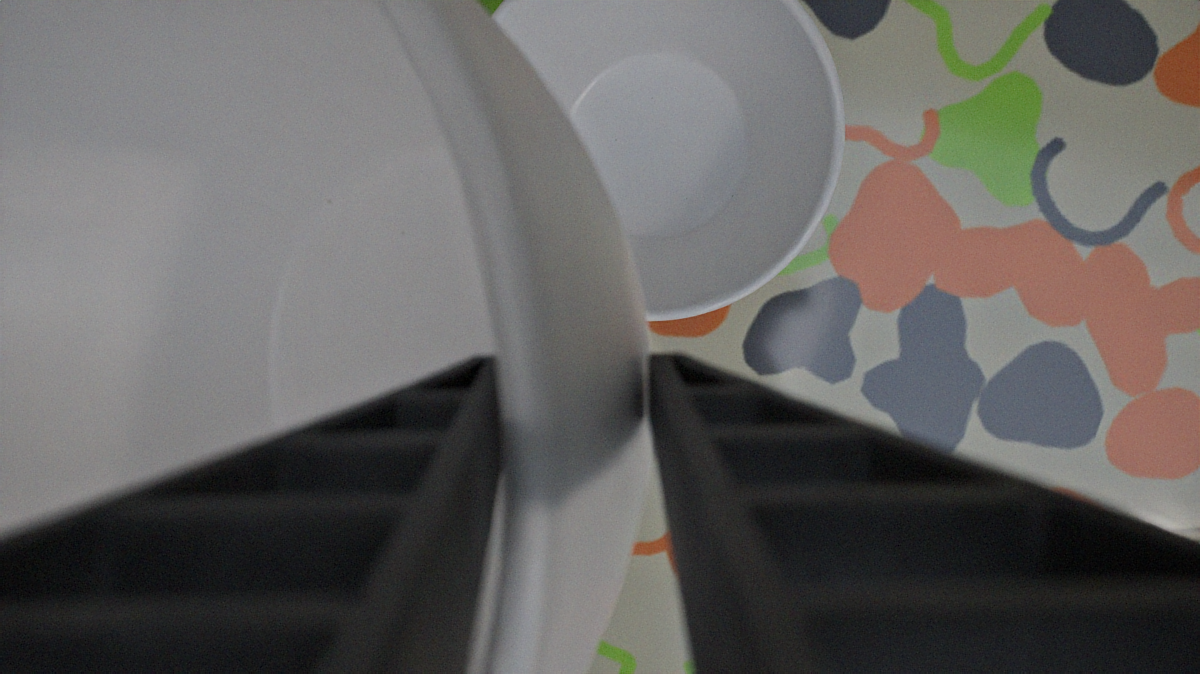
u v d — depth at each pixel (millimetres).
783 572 62
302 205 184
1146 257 416
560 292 91
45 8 149
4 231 170
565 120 114
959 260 424
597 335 98
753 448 77
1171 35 407
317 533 61
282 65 161
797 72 379
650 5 398
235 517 61
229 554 61
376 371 178
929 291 426
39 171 168
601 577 102
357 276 180
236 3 150
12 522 171
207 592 62
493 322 88
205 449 188
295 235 187
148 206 178
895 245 426
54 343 178
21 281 174
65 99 162
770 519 62
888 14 418
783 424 89
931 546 62
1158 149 411
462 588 68
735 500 61
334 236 183
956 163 421
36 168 168
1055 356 423
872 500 62
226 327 190
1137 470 423
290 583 62
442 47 91
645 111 423
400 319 175
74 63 158
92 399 182
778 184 399
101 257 179
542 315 88
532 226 90
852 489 63
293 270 189
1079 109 413
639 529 449
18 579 56
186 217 181
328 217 184
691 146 422
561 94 419
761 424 93
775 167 403
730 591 51
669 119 422
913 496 62
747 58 401
